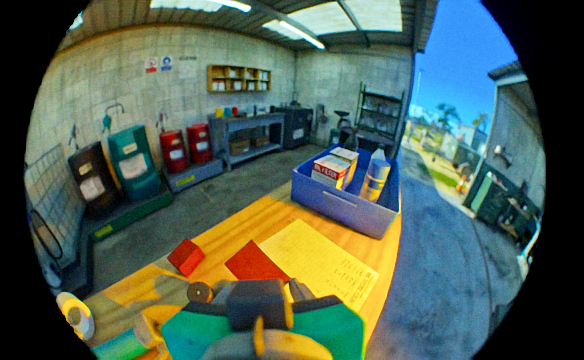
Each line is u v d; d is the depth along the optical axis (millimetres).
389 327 597
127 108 1269
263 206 518
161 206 1579
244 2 1062
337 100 3309
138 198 1377
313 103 3747
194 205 1755
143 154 1339
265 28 2092
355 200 398
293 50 3297
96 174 840
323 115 3605
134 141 1172
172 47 1373
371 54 2302
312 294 114
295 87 3877
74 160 525
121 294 148
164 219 1456
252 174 2550
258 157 3197
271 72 2893
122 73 967
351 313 57
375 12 1103
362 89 2820
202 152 2163
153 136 1777
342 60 2786
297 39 2618
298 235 415
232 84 2529
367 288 264
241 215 472
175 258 255
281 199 558
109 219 992
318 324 53
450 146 3633
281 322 52
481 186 1355
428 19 667
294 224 453
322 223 460
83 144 796
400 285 904
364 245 380
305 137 3976
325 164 480
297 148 3834
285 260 342
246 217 466
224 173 2527
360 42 2313
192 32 1458
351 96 3052
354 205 393
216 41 1855
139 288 189
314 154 3535
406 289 851
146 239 1149
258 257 174
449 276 775
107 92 896
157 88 1530
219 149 2910
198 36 1575
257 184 2292
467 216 1516
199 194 1964
